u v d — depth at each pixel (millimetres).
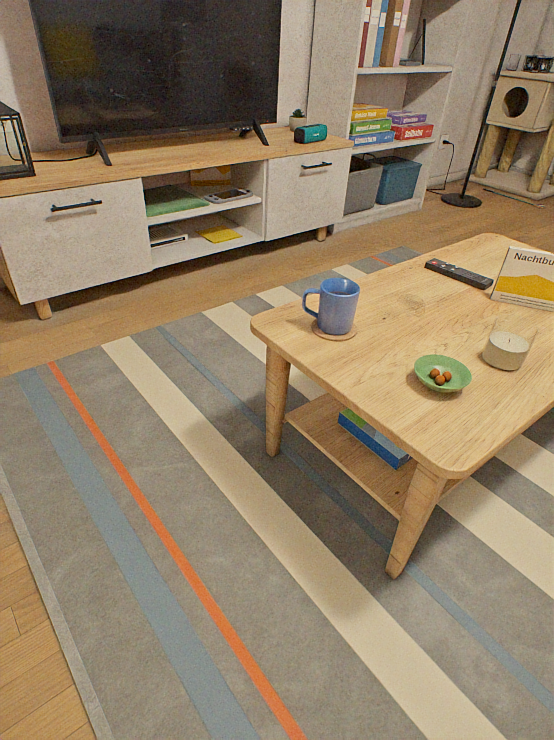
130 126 1717
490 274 1250
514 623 930
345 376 863
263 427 1338
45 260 1584
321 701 808
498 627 922
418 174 2829
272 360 1049
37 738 753
